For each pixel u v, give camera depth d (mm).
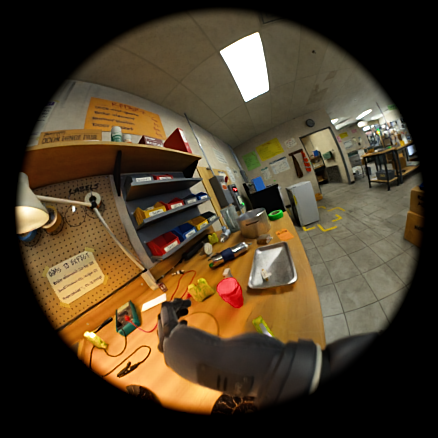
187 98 992
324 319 326
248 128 2430
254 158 3305
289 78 773
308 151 4281
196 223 833
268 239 446
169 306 89
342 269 573
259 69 667
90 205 211
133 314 188
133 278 384
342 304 318
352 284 376
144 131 668
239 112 1674
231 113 1652
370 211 740
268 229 553
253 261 340
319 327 69
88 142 172
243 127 2318
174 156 659
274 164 3068
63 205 163
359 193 1288
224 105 1376
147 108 721
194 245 758
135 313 209
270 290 213
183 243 531
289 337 83
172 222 719
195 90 897
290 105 1572
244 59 507
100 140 231
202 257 593
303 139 4107
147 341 118
